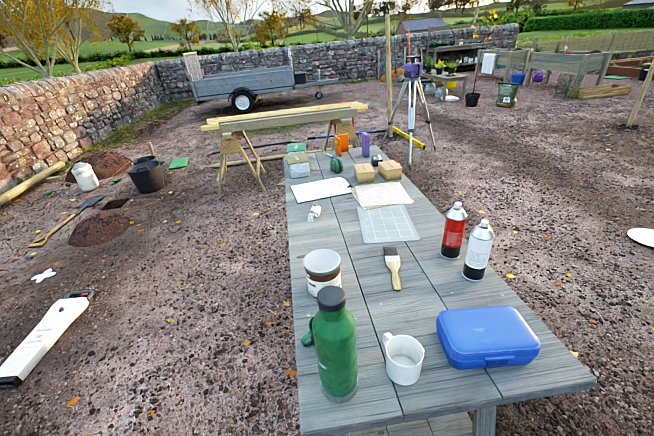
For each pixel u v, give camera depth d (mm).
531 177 3221
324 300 563
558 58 6385
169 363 1679
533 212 2647
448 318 777
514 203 2804
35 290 2336
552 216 2569
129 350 1781
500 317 764
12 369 1669
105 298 2188
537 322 827
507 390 682
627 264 2013
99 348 1812
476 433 1032
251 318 1910
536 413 1305
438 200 2969
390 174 1664
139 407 1480
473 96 5947
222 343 1770
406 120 5623
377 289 991
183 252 2596
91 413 1476
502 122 5011
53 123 5195
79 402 1534
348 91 8974
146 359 1713
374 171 1814
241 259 2440
